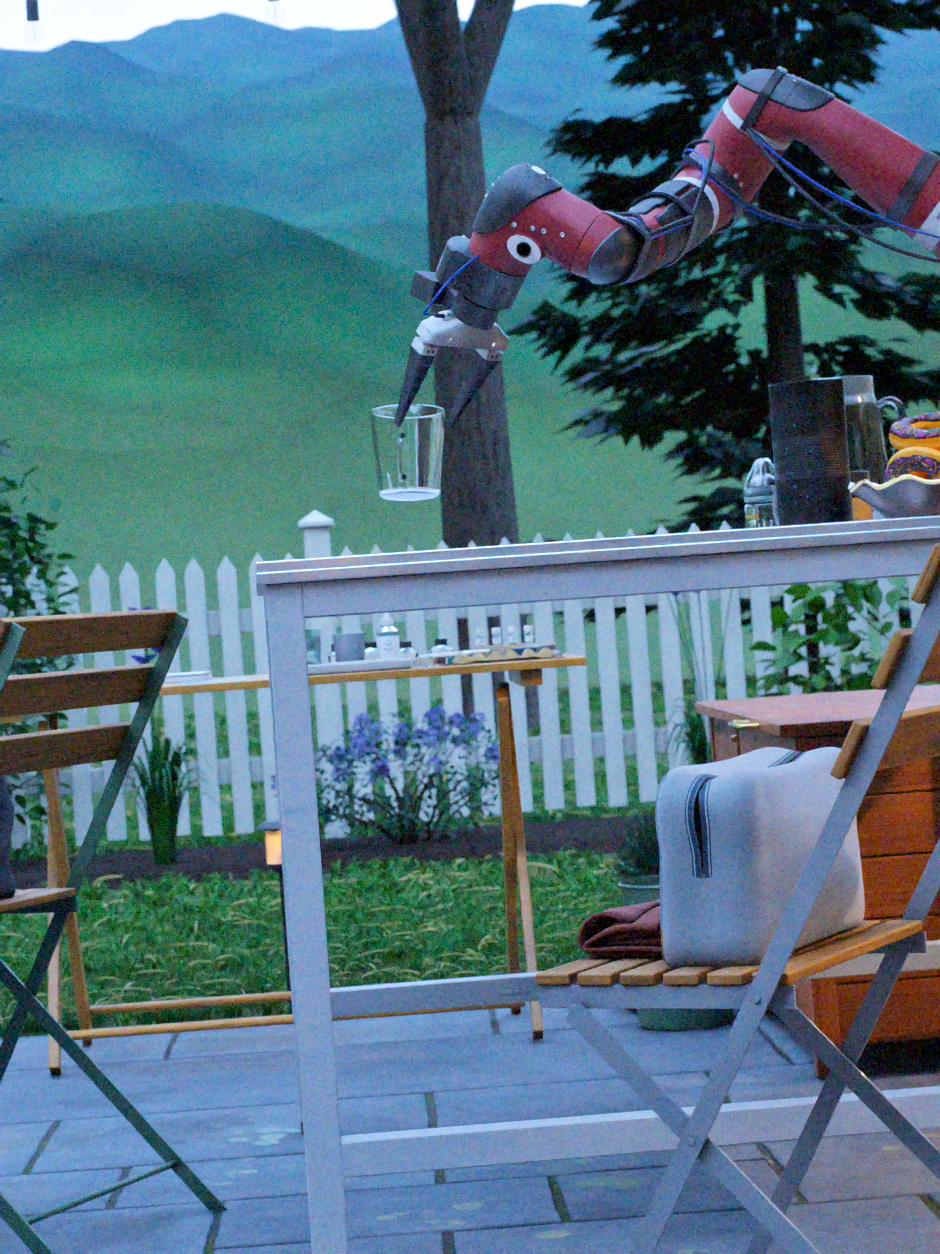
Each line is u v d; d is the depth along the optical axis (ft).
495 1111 14.949
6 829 12.790
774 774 8.977
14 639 11.731
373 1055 17.140
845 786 8.417
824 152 12.414
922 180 12.325
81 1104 16.104
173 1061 17.468
